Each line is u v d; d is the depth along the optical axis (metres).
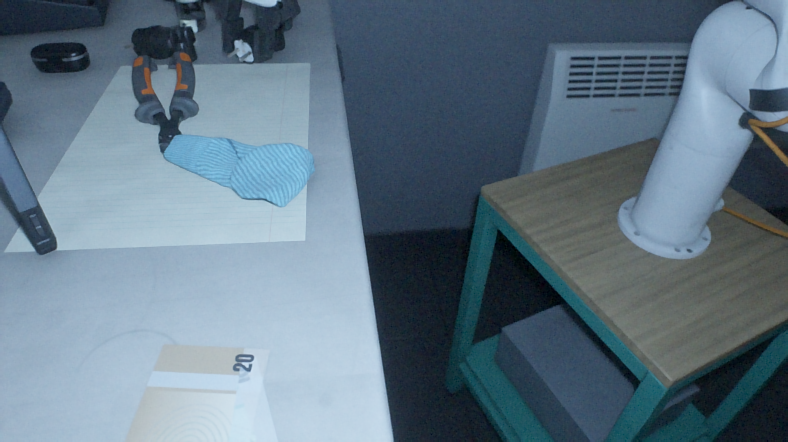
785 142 1.440
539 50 1.165
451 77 1.180
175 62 0.623
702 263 0.706
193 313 0.378
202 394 0.330
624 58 1.124
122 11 0.808
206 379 0.338
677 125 0.640
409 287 1.408
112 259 0.415
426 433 1.103
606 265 0.696
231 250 0.427
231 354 0.353
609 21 1.142
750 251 0.728
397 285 1.412
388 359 1.237
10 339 0.354
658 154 0.684
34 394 0.325
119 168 0.504
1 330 0.359
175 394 0.329
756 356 1.278
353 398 0.333
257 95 0.621
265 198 0.454
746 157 1.458
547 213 0.773
